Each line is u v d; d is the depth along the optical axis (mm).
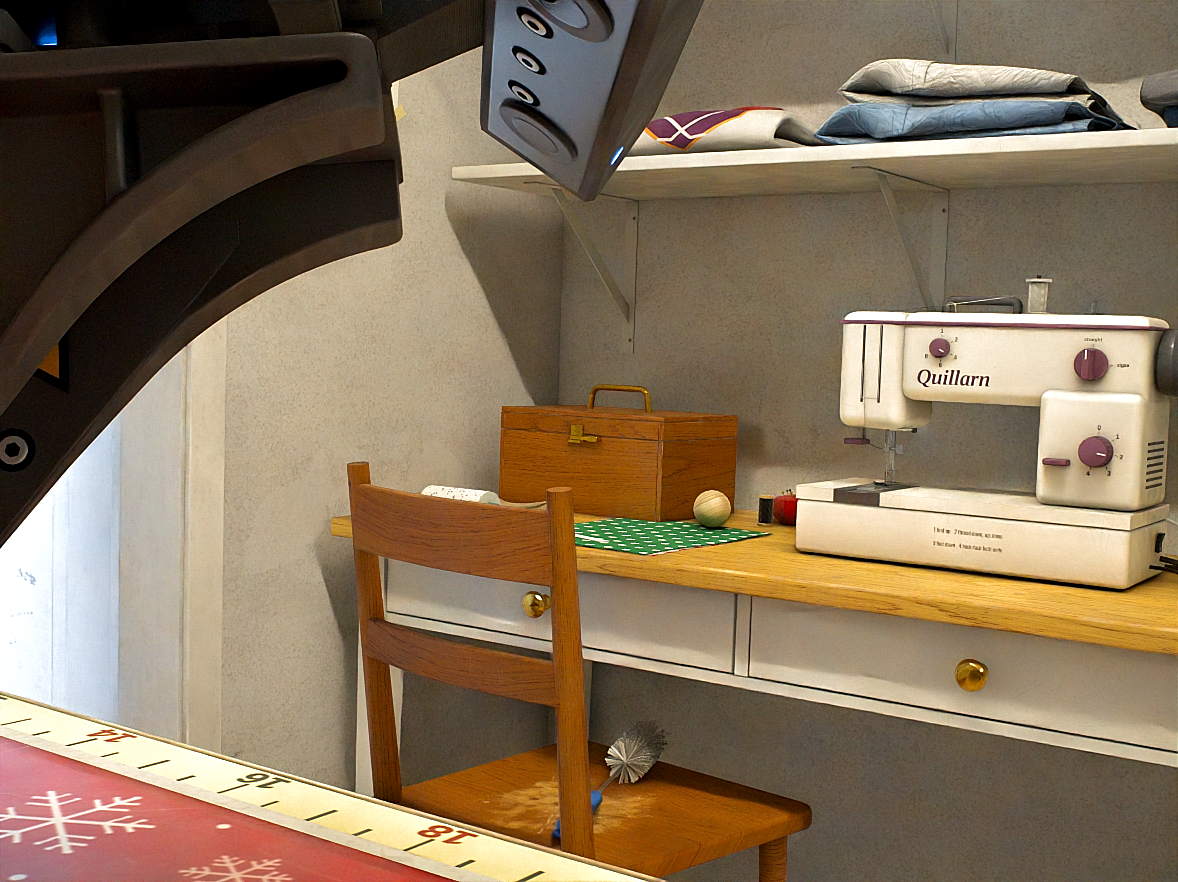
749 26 2236
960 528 1654
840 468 2174
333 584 2061
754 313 2249
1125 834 1949
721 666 1679
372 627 1649
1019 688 1477
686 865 1569
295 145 209
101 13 217
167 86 205
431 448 2214
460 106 2217
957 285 2059
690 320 2316
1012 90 1703
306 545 2012
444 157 2195
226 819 276
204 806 283
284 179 271
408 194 2135
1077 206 1957
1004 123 1693
